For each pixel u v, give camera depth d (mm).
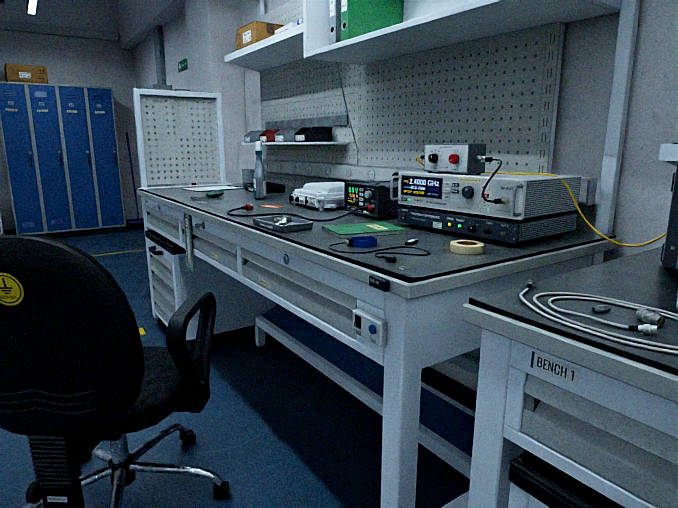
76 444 1211
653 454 598
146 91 2688
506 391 757
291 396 2108
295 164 2744
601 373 606
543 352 690
